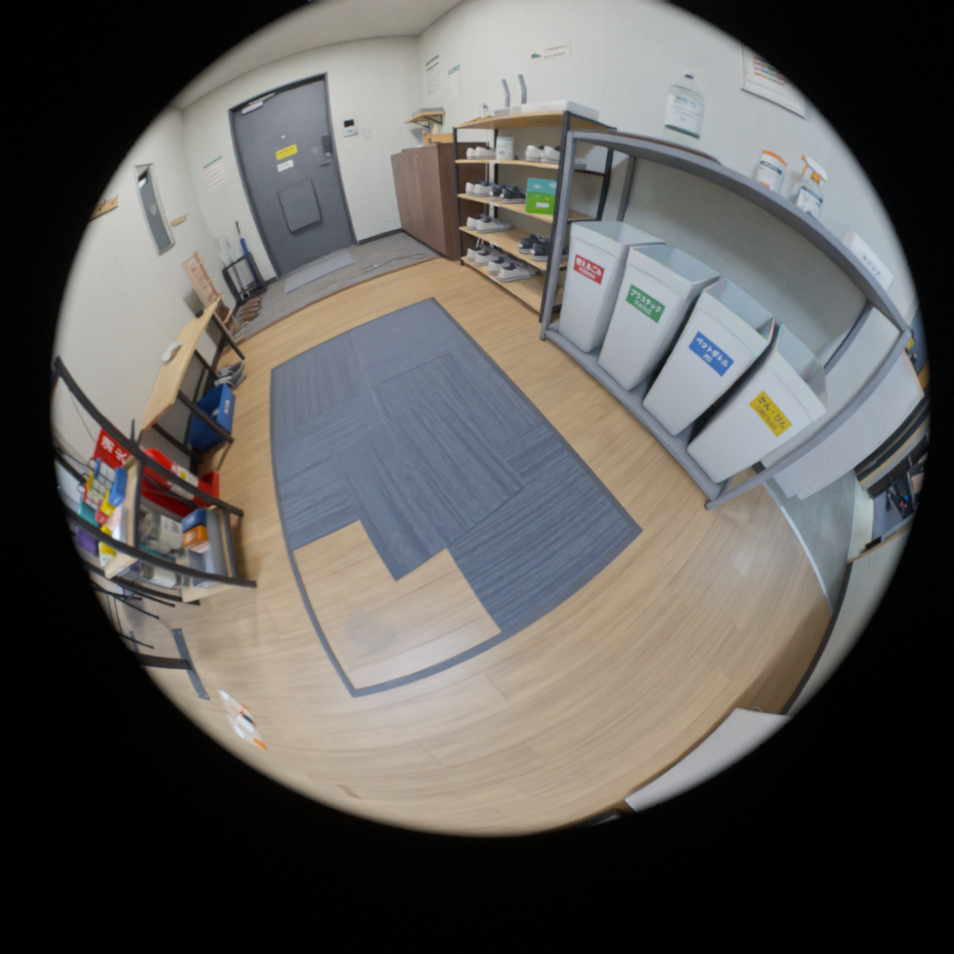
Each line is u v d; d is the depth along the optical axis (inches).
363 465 31.50
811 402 11.50
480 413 36.93
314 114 37.69
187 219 27.35
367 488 29.60
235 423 35.19
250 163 37.37
